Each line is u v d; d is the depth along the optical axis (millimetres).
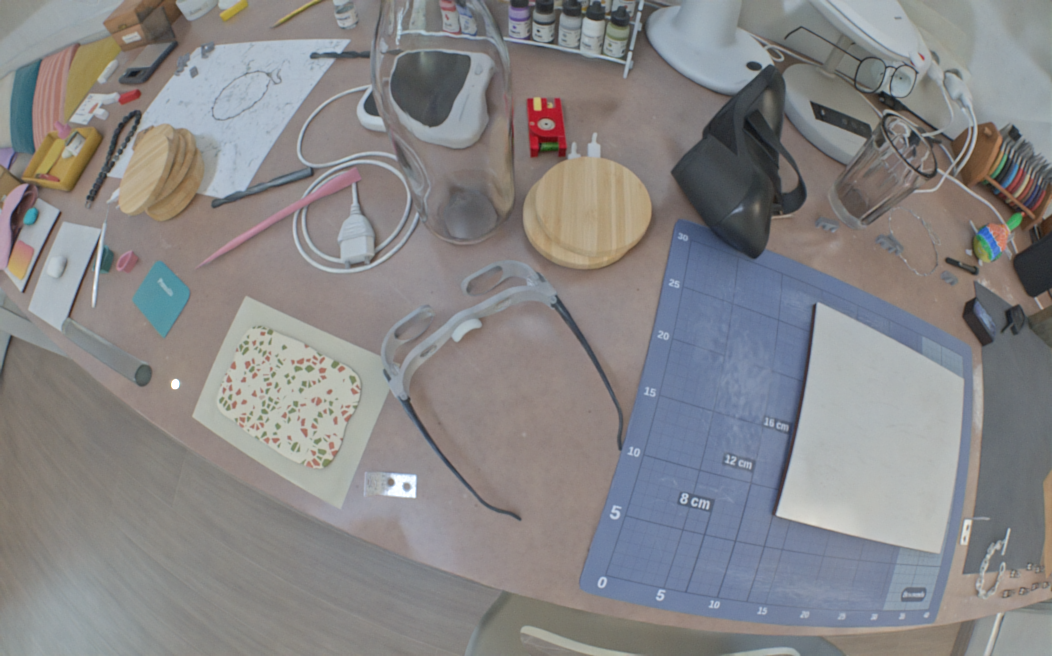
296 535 967
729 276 369
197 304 374
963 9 263
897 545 274
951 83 331
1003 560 246
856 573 276
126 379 349
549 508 315
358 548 961
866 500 291
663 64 465
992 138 342
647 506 310
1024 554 240
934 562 266
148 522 953
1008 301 359
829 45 462
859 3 229
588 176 370
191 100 480
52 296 379
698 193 343
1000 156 347
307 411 338
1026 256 343
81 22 618
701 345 350
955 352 338
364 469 326
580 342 335
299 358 353
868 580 272
